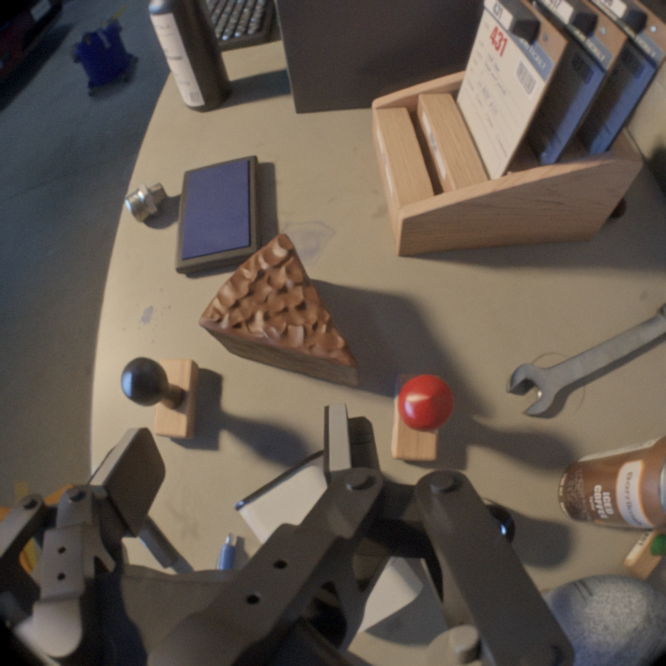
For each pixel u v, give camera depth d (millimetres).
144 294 343
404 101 336
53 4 2086
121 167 1653
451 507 76
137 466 118
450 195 282
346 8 291
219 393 308
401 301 329
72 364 1304
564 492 245
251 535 268
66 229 1545
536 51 191
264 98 431
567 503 239
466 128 321
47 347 1335
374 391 304
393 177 310
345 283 337
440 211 288
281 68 455
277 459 289
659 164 368
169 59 353
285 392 307
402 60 353
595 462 221
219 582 65
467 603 53
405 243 325
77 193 1624
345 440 109
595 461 222
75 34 2579
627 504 166
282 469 286
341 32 318
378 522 84
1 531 70
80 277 1440
